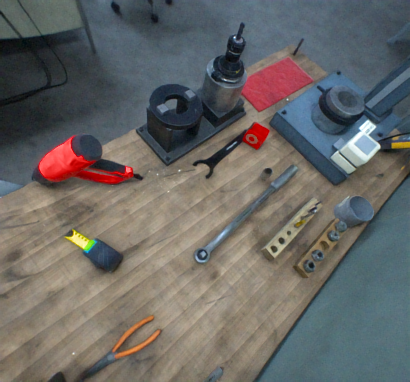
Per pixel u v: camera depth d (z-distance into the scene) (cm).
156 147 75.9
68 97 184.3
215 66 70.9
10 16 165.2
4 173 153.2
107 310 57.5
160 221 68.5
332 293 65.3
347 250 76.8
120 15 231.4
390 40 299.0
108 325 56.4
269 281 67.9
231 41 64.0
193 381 55.5
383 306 49.0
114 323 56.8
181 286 62.8
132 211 68.1
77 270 59.6
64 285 57.8
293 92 101.6
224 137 85.1
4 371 51.6
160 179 73.7
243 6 278.3
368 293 54.8
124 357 54.7
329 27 294.4
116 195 69.0
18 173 154.7
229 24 260.7
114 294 59.1
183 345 57.7
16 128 166.4
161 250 65.4
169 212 70.1
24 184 152.6
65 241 61.7
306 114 88.4
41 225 62.1
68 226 63.2
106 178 68.3
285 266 70.5
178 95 69.4
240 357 59.1
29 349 52.8
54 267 58.9
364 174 91.1
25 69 186.3
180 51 229.1
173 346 57.3
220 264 67.0
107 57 208.0
